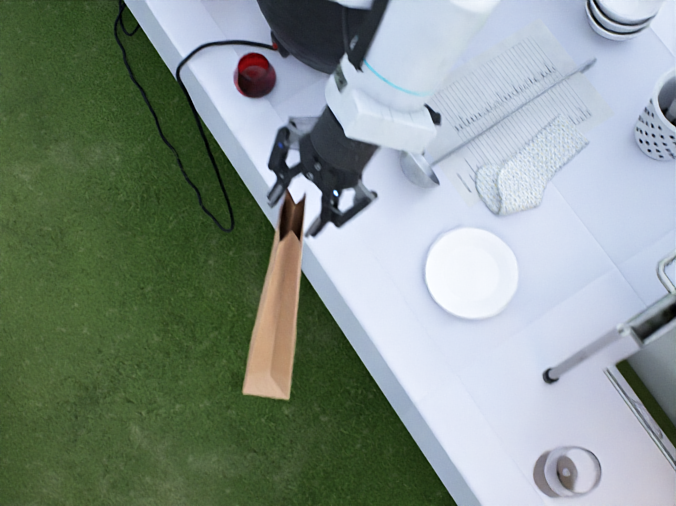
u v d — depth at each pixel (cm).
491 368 142.5
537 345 143.7
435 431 139.7
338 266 146.1
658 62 157.5
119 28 240.2
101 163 230.2
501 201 147.6
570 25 158.9
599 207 150.1
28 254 223.4
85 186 228.5
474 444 139.3
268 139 151.6
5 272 222.1
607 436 140.2
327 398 216.2
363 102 93.8
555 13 159.4
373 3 92.0
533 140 152.3
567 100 155.0
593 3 151.2
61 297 220.8
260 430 213.8
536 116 154.1
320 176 106.9
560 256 147.7
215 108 154.0
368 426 214.8
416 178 144.0
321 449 213.1
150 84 236.4
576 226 149.1
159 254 224.4
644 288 146.6
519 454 139.1
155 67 237.7
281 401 215.7
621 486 138.3
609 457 139.4
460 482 142.8
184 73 164.1
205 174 230.3
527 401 141.3
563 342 143.9
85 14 241.2
